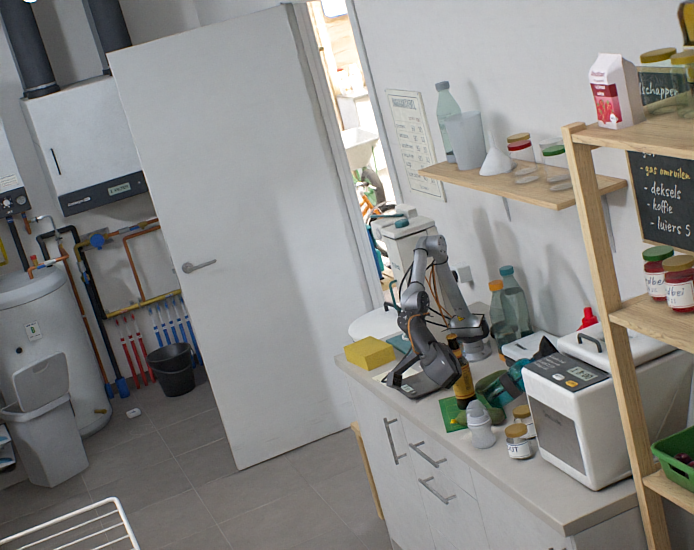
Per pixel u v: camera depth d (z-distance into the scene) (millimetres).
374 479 4278
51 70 6304
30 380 5784
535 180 3310
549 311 3796
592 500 2757
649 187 2972
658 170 2907
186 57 5141
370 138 10186
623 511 2743
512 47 3422
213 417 6356
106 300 7011
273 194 5400
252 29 5223
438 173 3710
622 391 2629
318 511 5013
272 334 5526
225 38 5187
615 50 2927
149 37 6817
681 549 2828
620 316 2541
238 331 5462
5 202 6350
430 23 3896
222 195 5314
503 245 3955
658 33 2736
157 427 6423
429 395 3592
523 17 3302
